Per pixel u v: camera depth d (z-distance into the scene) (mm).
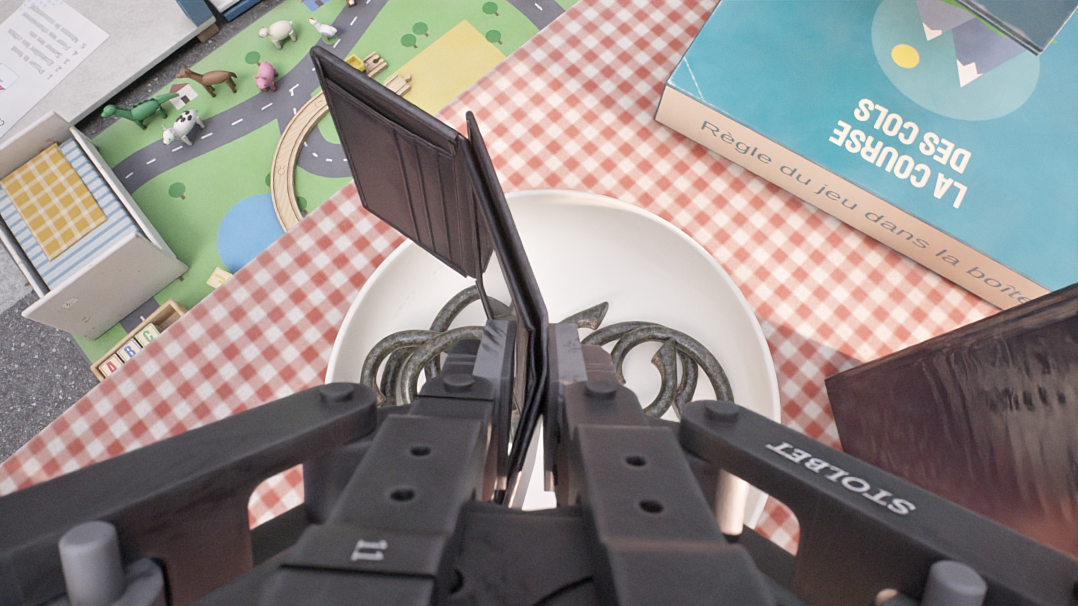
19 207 1105
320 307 369
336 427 91
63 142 1155
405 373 311
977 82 368
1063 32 378
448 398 99
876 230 372
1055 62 372
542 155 397
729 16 380
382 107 179
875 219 365
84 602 63
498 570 63
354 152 214
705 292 343
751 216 385
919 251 366
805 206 387
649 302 358
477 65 1274
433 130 169
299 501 339
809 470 83
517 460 122
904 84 367
